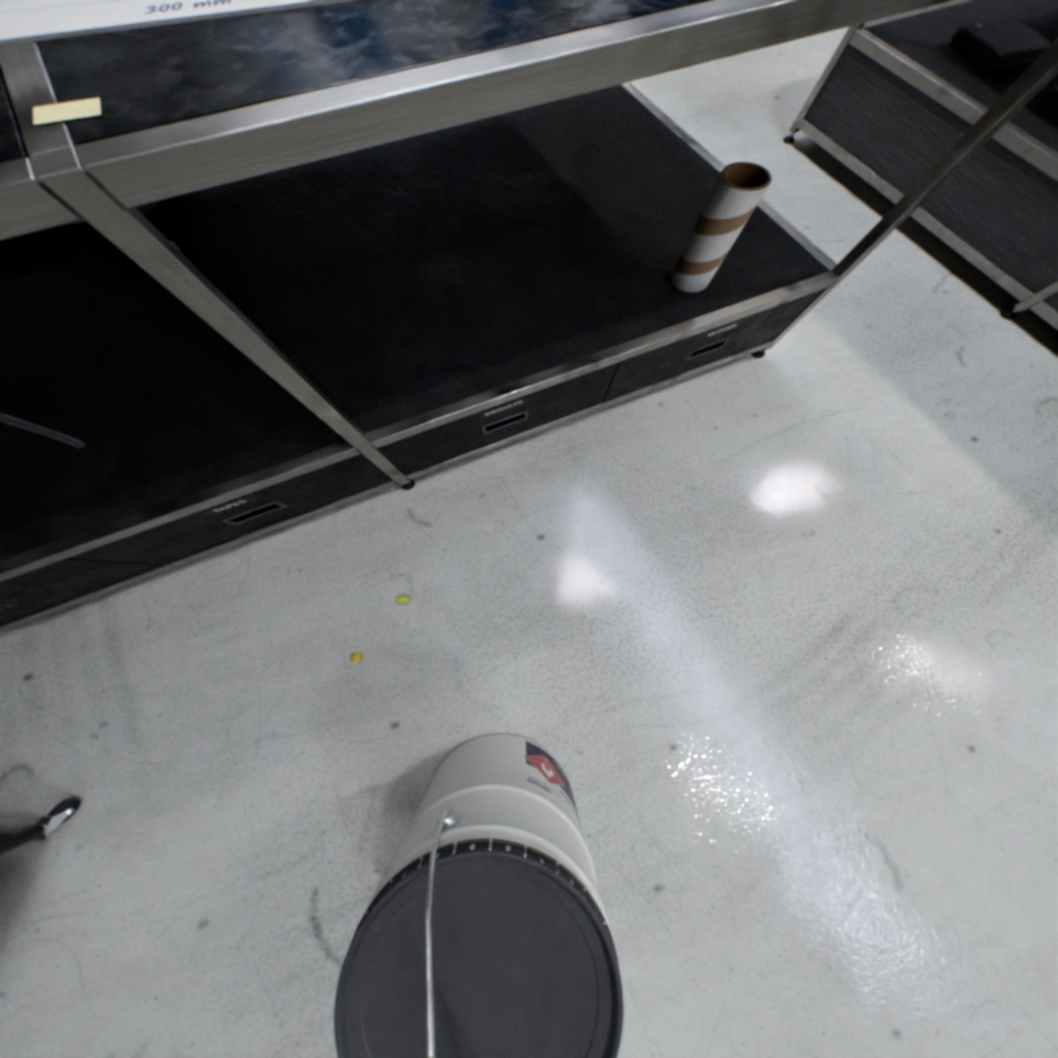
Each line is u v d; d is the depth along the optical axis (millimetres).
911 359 1190
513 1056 419
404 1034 424
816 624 939
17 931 747
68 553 678
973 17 1231
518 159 999
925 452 1089
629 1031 708
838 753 852
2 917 753
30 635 918
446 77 287
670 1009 718
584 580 968
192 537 816
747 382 1159
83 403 759
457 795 616
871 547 1001
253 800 817
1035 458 1085
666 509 1029
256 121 269
